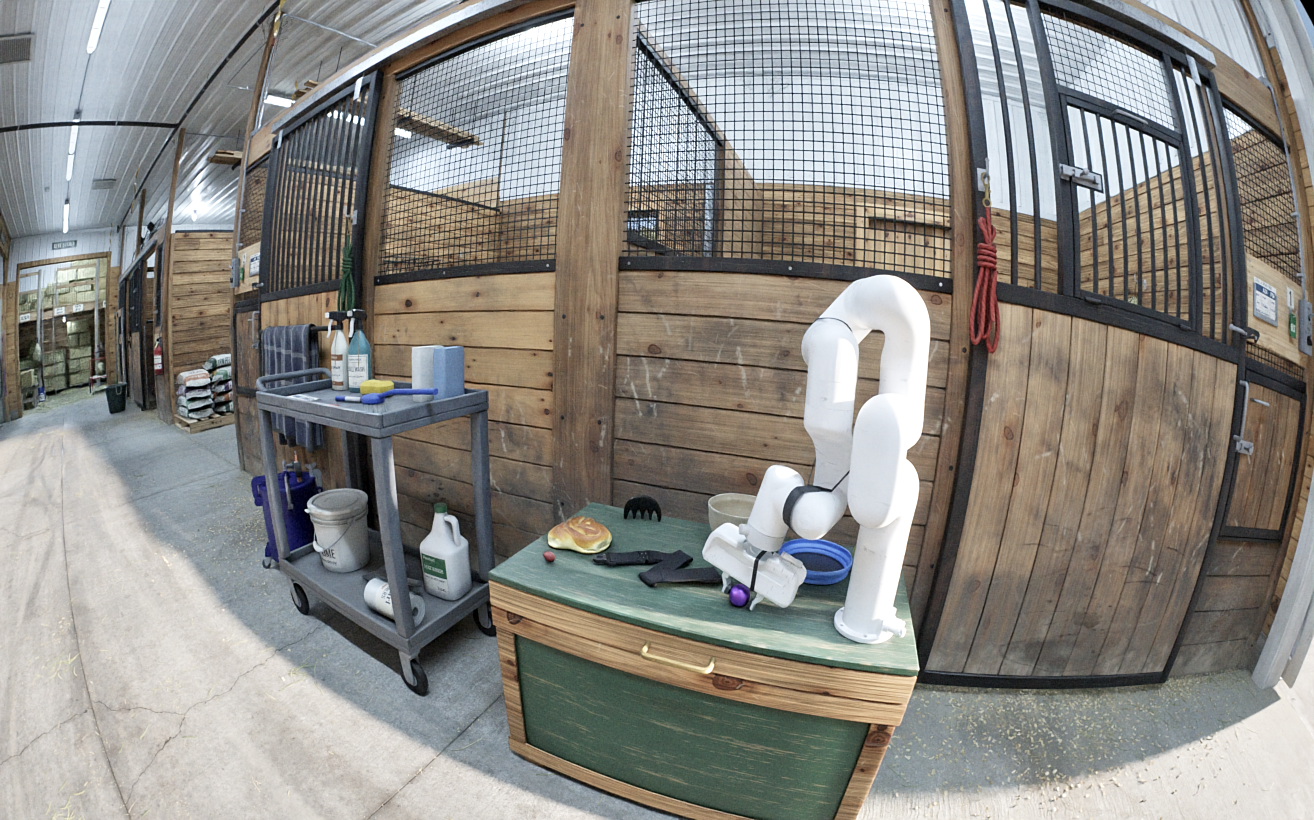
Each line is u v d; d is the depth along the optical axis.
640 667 0.932
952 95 1.108
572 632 0.979
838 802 0.829
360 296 2.080
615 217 1.586
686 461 1.657
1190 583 0.900
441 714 1.265
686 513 1.688
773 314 1.475
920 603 1.410
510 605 1.031
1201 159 0.671
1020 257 3.850
